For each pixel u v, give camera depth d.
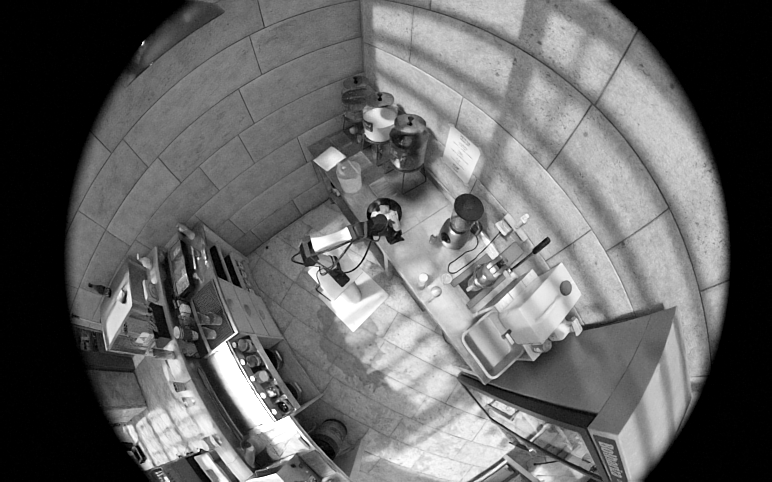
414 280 1.452
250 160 1.475
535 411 0.718
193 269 1.372
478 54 0.676
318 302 2.238
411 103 1.284
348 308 2.219
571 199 0.780
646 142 0.331
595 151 0.552
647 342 0.426
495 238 1.438
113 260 0.834
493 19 0.475
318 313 2.208
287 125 1.451
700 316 0.262
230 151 1.277
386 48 1.048
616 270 0.699
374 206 1.539
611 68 0.282
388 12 0.776
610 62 0.269
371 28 0.973
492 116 0.882
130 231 0.904
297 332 2.145
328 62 1.174
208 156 1.160
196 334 1.204
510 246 1.106
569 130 0.601
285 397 1.378
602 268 0.777
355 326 2.173
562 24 0.297
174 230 1.328
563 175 0.753
